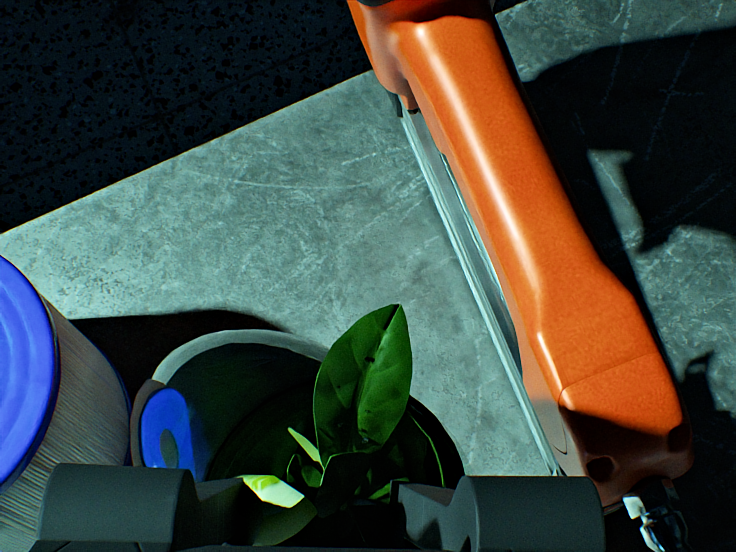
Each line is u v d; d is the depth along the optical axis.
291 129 0.588
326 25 1.570
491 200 0.414
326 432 0.258
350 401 0.261
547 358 0.393
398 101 0.547
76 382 0.476
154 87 1.562
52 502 0.190
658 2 0.594
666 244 0.556
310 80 1.548
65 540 0.189
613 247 0.557
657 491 0.399
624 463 0.391
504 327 0.506
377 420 0.263
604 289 0.398
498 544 0.193
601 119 0.577
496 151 0.416
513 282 0.409
